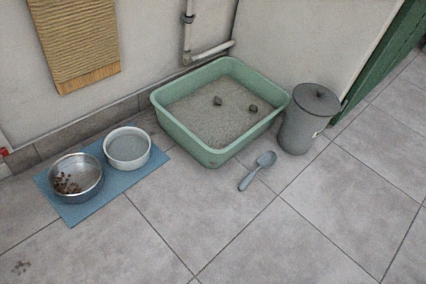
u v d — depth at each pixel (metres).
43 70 0.672
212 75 1.077
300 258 0.740
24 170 0.797
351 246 0.780
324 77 0.909
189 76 0.983
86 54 0.695
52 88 0.718
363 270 0.740
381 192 0.913
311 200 0.860
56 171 0.783
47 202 0.750
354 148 1.025
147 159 0.862
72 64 0.685
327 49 0.858
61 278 0.640
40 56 0.646
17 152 0.744
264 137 1.003
